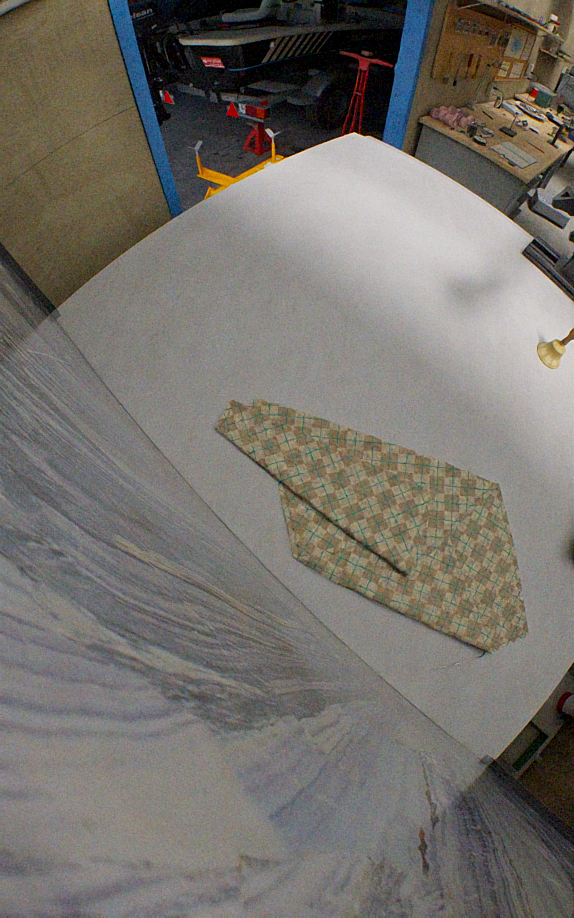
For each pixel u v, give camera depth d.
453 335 0.771
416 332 0.772
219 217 0.870
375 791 0.120
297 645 0.295
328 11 1.299
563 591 0.628
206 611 0.182
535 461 0.699
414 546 0.647
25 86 0.302
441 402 0.730
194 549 0.283
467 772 0.310
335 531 0.667
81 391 0.380
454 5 0.527
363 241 0.842
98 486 0.191
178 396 0.736
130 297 0.804
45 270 0.749
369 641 0.620
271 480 0.694
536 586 0.634
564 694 1.273
